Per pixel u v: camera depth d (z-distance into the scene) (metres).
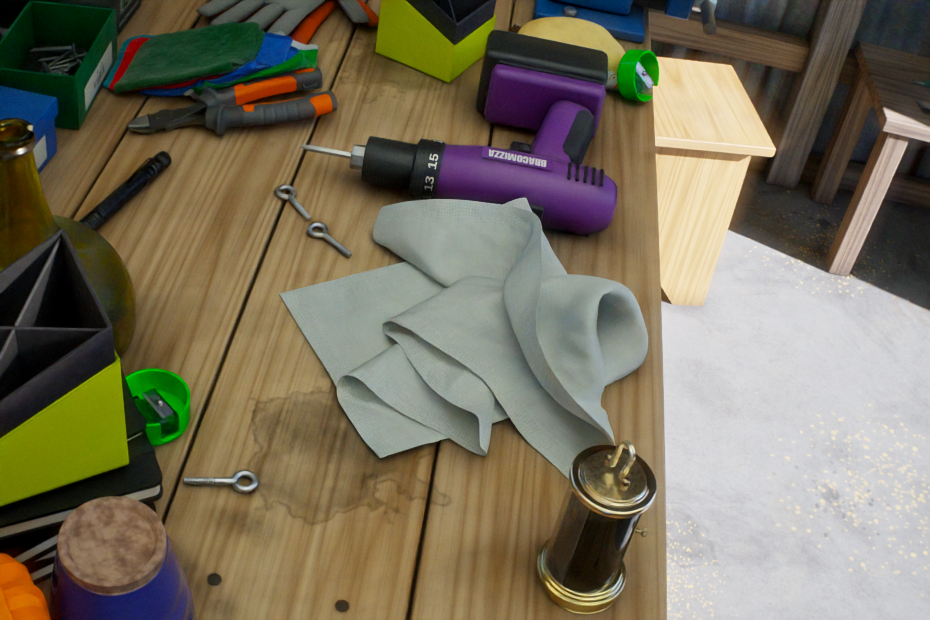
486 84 1.072
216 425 0.761
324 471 0.747
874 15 2.493
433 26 1.108
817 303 2.406
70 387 0.564
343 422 0.782
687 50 2.626
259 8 1.165
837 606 1.807
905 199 2.760
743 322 2.318
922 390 2.247
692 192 2.132
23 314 0.579
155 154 0.976
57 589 0.544
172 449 0.739
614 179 1.054
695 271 2.269
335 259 0.909
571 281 0.838
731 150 2.033
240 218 0.928
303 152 1.017
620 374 0.848
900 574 1.876
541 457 0.785
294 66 1.038
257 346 0.823
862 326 2.372
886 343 2.342
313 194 0.967
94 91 1.016
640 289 0.939
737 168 2.104
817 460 2.054
